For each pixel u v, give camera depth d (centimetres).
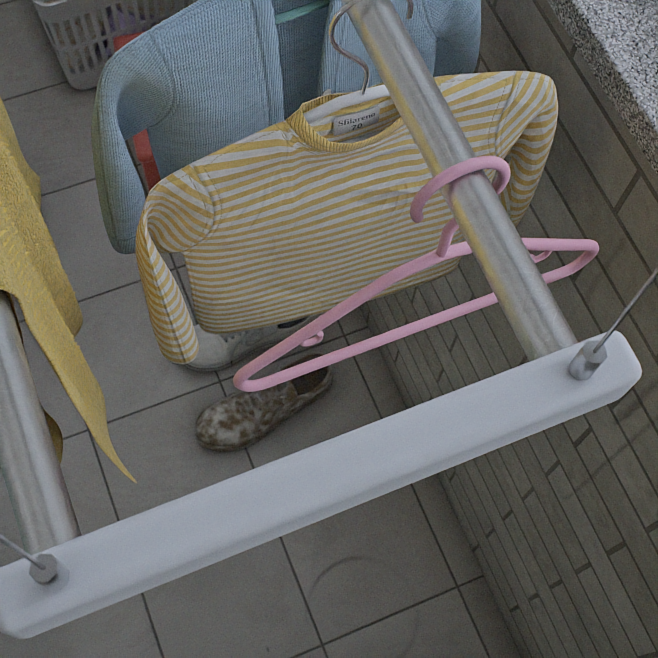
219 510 40.6
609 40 69.0
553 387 43.4
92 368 174.2
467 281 119.4
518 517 132.9
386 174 69.2
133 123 73.1
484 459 138.7
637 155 73.4
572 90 79.3
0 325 44.4
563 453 108.8
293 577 160.9
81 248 183.8
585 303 90.5
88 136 193.9
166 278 68.2
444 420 42.6
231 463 168.2
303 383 172.4
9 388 43.0
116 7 198.2
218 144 75.7
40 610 38.8
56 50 186.8
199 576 160.3
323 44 71.9
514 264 46.5
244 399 166.0
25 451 41.9
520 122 68.5
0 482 165.3
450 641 157.8
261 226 68.4
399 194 71.4
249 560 161.7
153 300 70.0
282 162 62.7
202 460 168.2
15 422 42.4
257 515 40.6
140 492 165.5
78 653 154.8
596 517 106.1
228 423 165.9
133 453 168.2
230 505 40.7
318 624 158.0
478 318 120.3
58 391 172.2
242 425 165.9
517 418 42.9
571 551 117.4
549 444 112.0
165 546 39.9
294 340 59.4
